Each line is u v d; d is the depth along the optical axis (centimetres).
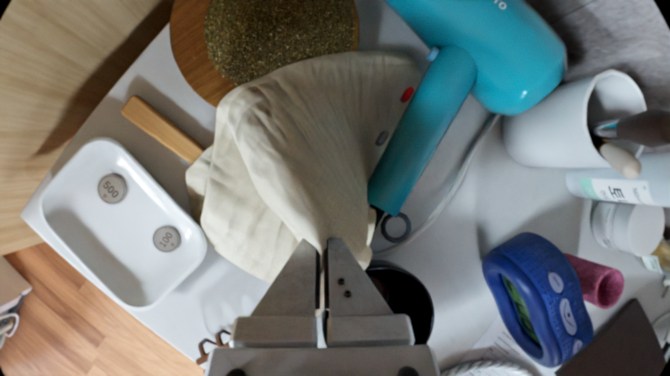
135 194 26.8
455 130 30.4
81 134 26.3
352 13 26.6
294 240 25.6
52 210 25.3
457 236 31.2
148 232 27.2
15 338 104.0
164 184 27.5
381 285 29.9
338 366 8.9
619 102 23.7
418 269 30.9
